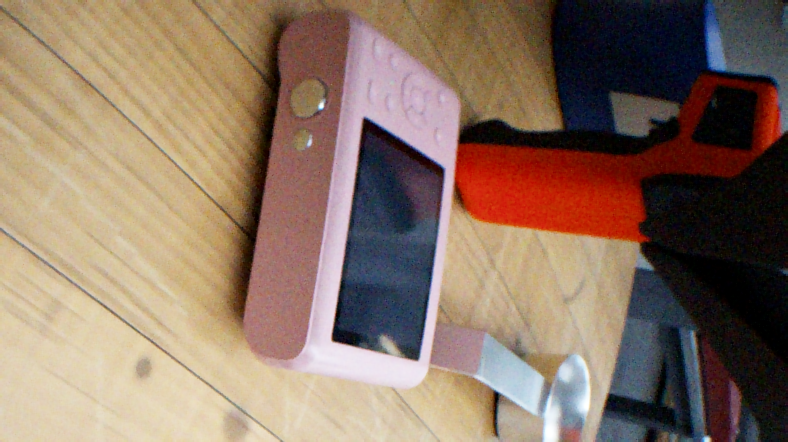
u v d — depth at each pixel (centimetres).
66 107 16.7
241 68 20.0
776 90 20.4
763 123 19.5
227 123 20.1
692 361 107.0
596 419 47.5
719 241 7.0
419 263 22.1
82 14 16.3
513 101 31.6
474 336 26.6
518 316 35.0
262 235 20.6
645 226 9.4
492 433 35.2
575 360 34.2
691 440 598.1
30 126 16.2
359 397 26.8
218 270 21.0
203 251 20.5
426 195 21.8
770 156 5.0
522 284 34.8
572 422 36.0
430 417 30.6
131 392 19.9
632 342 366.1
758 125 19.5
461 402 32.3
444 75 27.1
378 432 28.1
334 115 19.0
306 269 19.6
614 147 23.7
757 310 6.9
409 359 22.6
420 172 21.4
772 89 20.3
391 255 21.0
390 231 20.8
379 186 20.1
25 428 17.9
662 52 28.8
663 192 21.1
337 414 26.1
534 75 33.1
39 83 16.1
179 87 18.7
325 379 25.2
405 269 21.6
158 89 18.3
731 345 7.2
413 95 20.5
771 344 6.2
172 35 18.2
